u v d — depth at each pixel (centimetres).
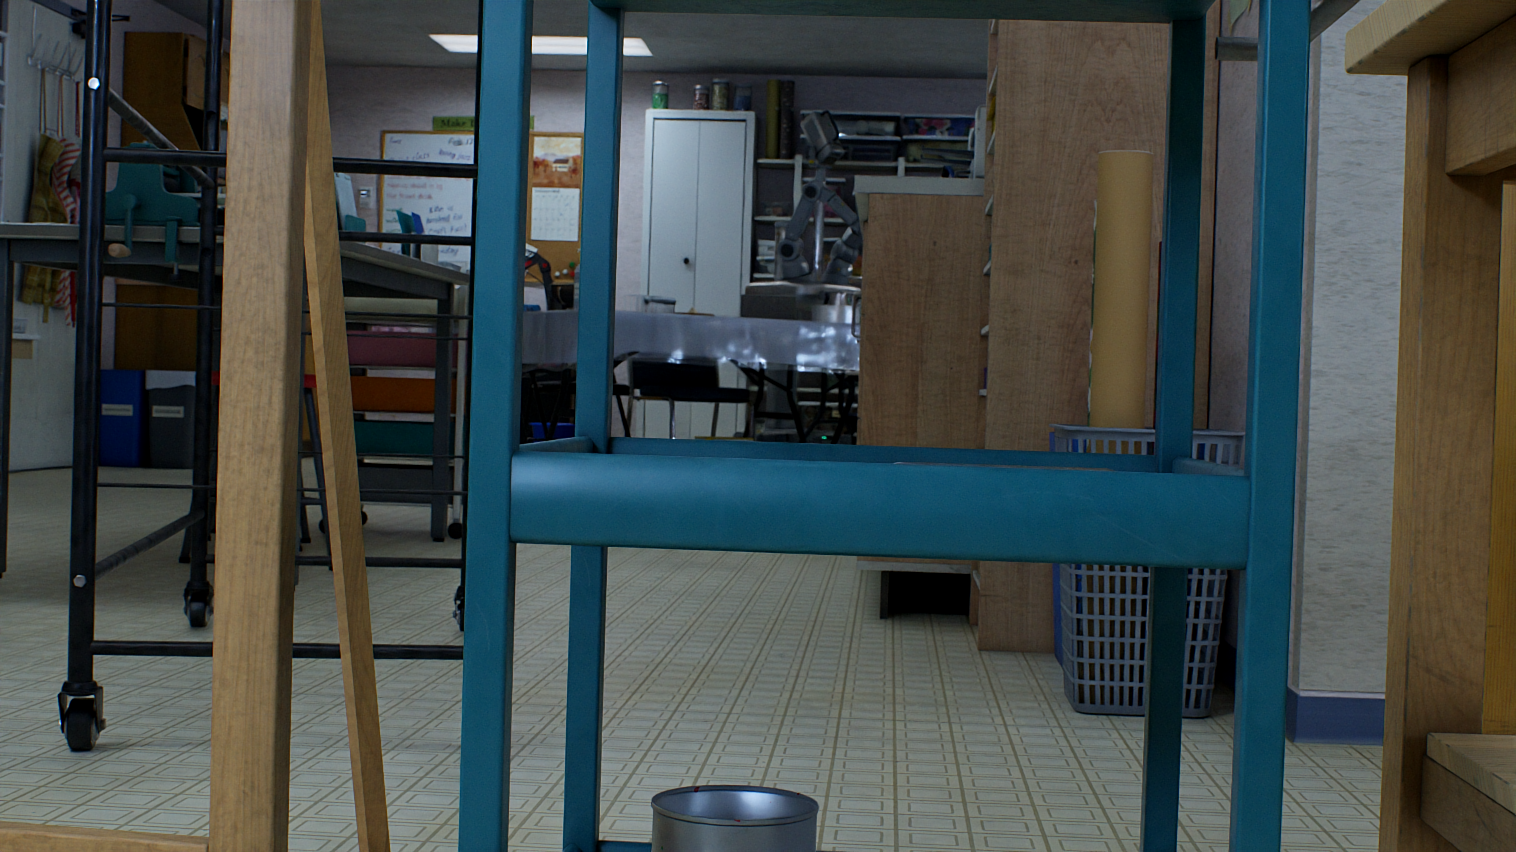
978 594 393.2
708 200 1130.3
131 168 409.8
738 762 240.8
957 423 397.6
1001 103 353.5
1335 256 266.2
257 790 122.0
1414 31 137.3
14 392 839.7
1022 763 246.0
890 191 397.8
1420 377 146.4
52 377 878.0
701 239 1130.9
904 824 208.8
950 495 104.1
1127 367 285.6
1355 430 266.3
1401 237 265.6
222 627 122.2
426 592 422.0
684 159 1130.9
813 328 785.0
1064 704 294.9
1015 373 354.0
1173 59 138.0
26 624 346.1
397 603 399.4
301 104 122.4
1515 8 128.0
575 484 105.4
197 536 347.1
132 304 231.2
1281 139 102.5
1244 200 323.1
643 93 1165.9
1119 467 139.6
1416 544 146.5
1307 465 266.9
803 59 1105.6
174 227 405.9
